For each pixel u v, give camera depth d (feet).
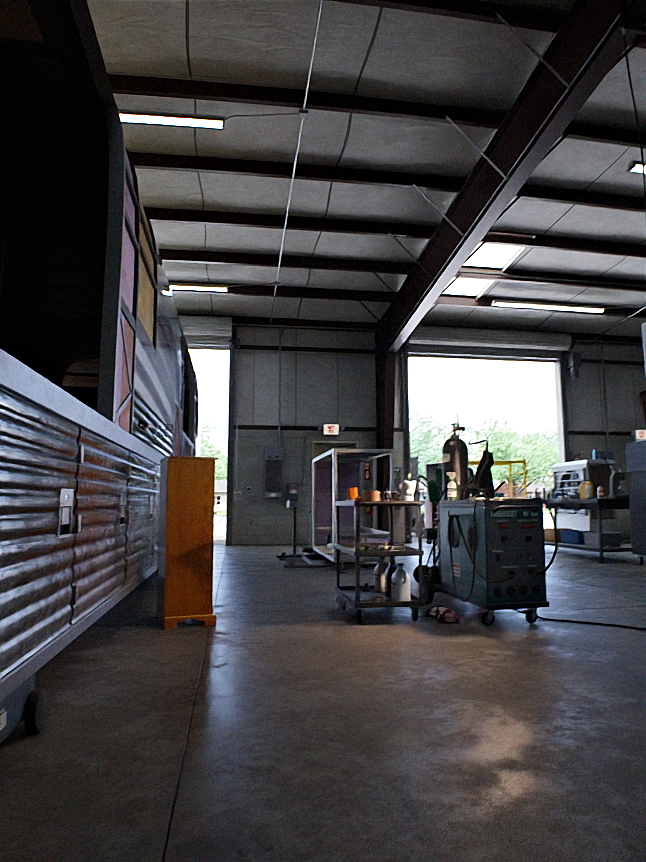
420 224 29.650
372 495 13.789
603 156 24.102
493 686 8.721
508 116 21.177
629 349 45.442
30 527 6.078
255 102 20.474
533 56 19.010
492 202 22.696
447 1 16.922
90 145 13.198
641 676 8.998
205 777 5.793
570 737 6.708
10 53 10.116
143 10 17.167
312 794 5.456
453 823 4.905
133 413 12.225
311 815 5.069
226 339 39.882
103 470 9.502
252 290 35.956
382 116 21.880
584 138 22.346
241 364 40.643
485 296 38.027
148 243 14.489
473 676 9.255
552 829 4.755
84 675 9.246
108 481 9.990
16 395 5.687
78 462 7.983
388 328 38.684
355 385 41.698
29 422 6.087
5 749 6.320
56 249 19.218
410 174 25.543
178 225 29.116
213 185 25.989
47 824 4.815
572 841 4.561
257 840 4.665
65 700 8.028
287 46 18.655
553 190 26.531
